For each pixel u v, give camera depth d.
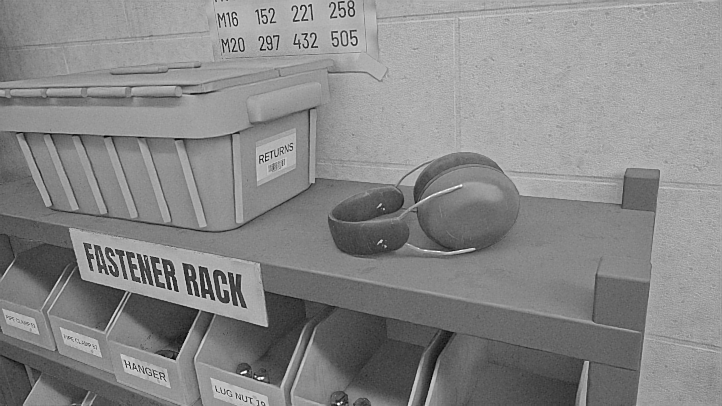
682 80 0.577
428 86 0.717
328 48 0.768
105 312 0.911
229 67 0.683
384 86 0.748
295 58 0.769
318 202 0.711
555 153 0.665
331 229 0.548
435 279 0.479
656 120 0.601
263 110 0.587
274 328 0.817
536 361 0.705
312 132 0.730
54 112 0.640
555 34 0.623
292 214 0.672
